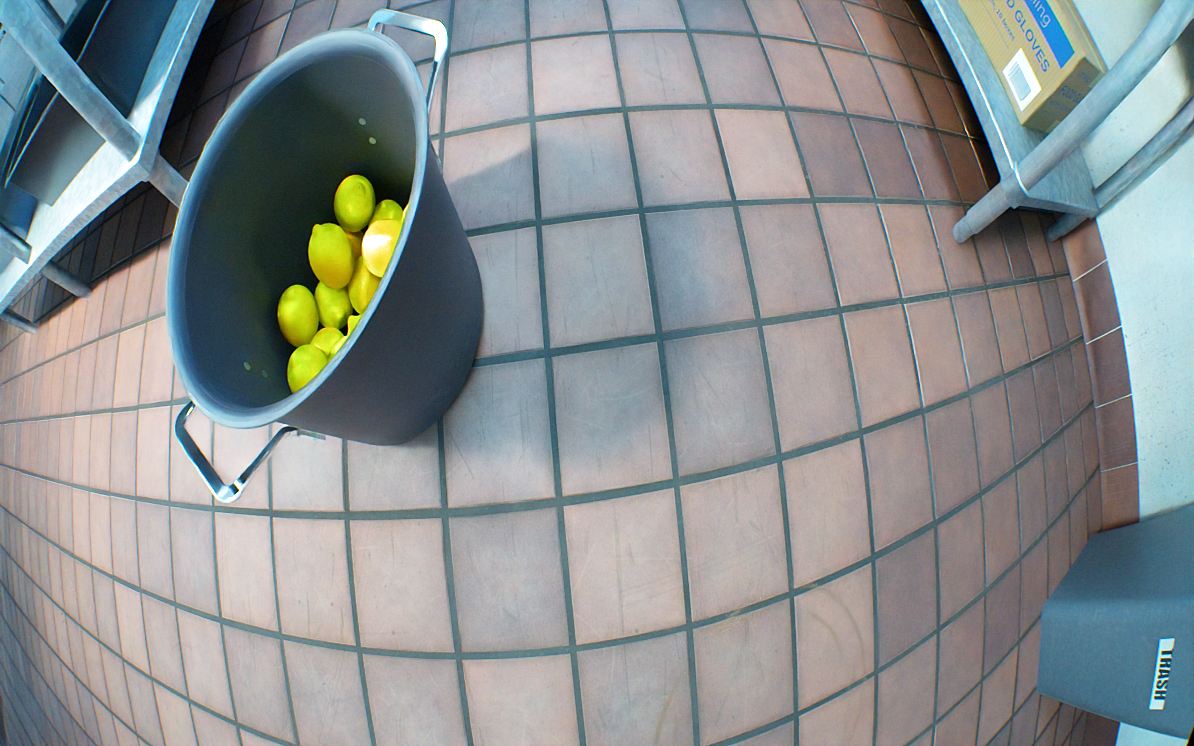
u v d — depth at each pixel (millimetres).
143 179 392
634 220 596
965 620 447
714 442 527
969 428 524
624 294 571
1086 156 483
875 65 698
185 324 278
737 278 578
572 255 584
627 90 650
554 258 583
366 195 484
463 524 504
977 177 647
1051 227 610
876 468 515
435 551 495
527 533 503
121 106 359
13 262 341
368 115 422
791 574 488
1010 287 587
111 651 389
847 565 486
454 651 467
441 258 374
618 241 588
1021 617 430
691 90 653
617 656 468
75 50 352
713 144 629
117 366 538
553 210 598
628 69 661
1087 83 294
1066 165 443
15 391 498
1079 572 387
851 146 640
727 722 443
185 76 727
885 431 527
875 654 453
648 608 481
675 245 588
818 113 656
